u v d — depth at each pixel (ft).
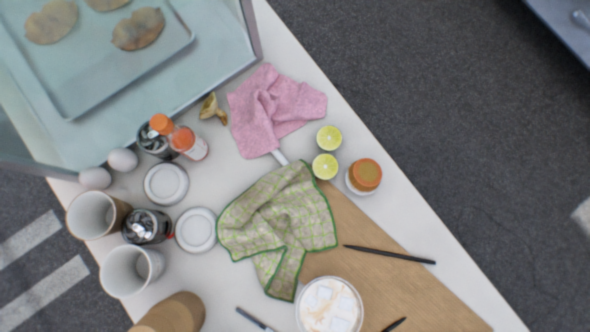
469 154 5.195
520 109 5.326
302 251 2.040
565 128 5.274
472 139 5.237
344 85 5.387
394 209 2.110
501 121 5.290
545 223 5.015
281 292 2.006
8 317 4.754
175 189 2.102
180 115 2.213
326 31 5.552
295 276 1.992
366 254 2.052
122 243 2.067
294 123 2.196
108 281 1.772
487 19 5.601
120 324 4.746
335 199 2.111
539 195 5.088
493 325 1.992
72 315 4.764
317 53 5.482
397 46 5.509
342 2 5.647
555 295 4.836
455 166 5.161
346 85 5.387
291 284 2.012
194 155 1.998
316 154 2.170
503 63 5.463
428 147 5.212
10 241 4.938
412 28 5.567
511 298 4.827
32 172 1.728
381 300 2.006
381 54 5.483
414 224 2.094
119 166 1.985
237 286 2.026
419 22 5.587
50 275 4.856
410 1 5.654
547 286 4.857
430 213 2.106
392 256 2.030
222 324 1.988
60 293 4.813
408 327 1.980
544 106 5.337
